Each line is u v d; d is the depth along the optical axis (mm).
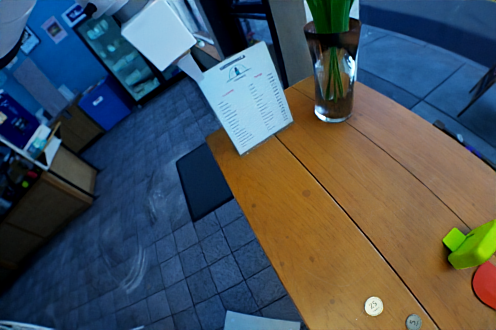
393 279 195
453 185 221
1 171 2415
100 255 1562
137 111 3204
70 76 2669
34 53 2067
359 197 275
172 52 196
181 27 177
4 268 1789
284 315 899
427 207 224
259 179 357
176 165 1901
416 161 268
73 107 2605
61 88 2485
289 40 613
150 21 156
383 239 228
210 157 1791
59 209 1885
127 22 155
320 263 242
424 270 184
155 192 1786
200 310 1043
